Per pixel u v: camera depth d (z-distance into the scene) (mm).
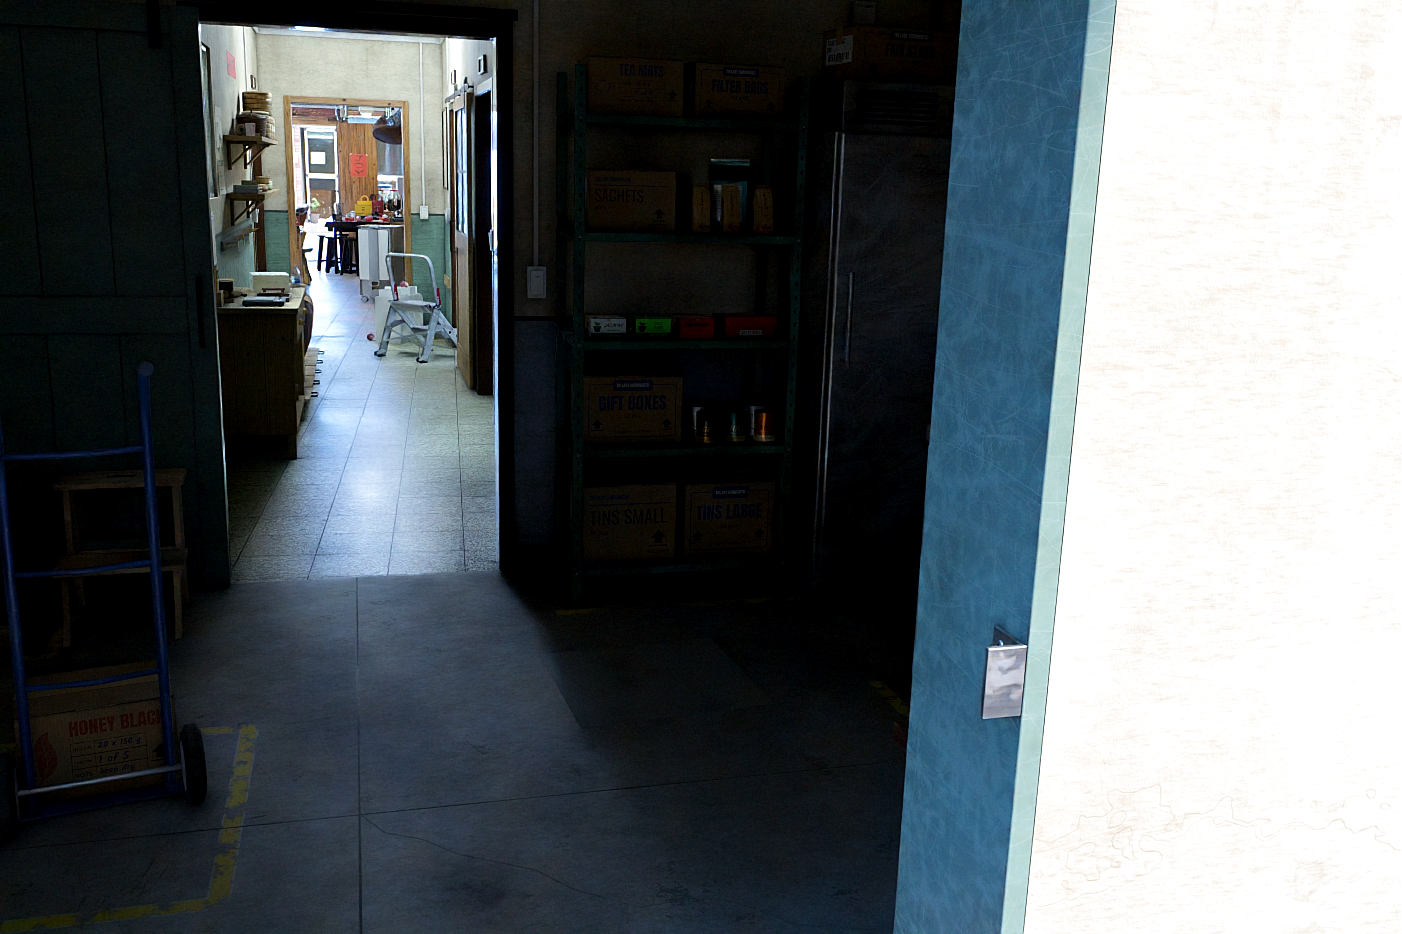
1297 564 1050
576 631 4384
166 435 4543
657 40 4721
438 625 4399
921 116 4403
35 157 4232
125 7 4192
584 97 4259
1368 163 979
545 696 3834
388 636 4282
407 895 2766
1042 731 1021
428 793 3219
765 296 5010
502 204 4697
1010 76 998
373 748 3457
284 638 4235
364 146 19982
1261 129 948
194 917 2662
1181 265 956
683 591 4839
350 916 2682
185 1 4270
